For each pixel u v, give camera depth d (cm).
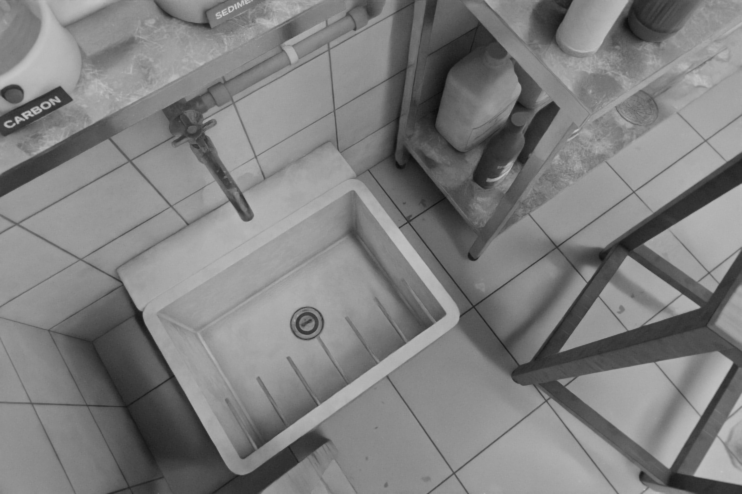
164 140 88.6
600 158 136.2
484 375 136.1
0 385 89.0
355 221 137.1
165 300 110.7
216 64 53.6
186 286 111.7
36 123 50.2
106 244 104.0
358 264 141.9
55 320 116.7
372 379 106.3
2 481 75.4
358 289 139.7
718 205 152.1
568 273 145.1
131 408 132.3
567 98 71.1
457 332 139.5
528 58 73.3
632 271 145.5
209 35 53.7
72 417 104.6
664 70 73.7
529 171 93.6
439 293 112.1
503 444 130.9
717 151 157.7
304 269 141.2
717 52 145.8
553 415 133.3
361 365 133.5
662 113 140.7
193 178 103.2
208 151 77.7
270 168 118.4
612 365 84.0
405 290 132.6
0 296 97.1
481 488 127.7
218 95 81.2
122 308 132.0
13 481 77.5
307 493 58.1
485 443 130.9
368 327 136.6
